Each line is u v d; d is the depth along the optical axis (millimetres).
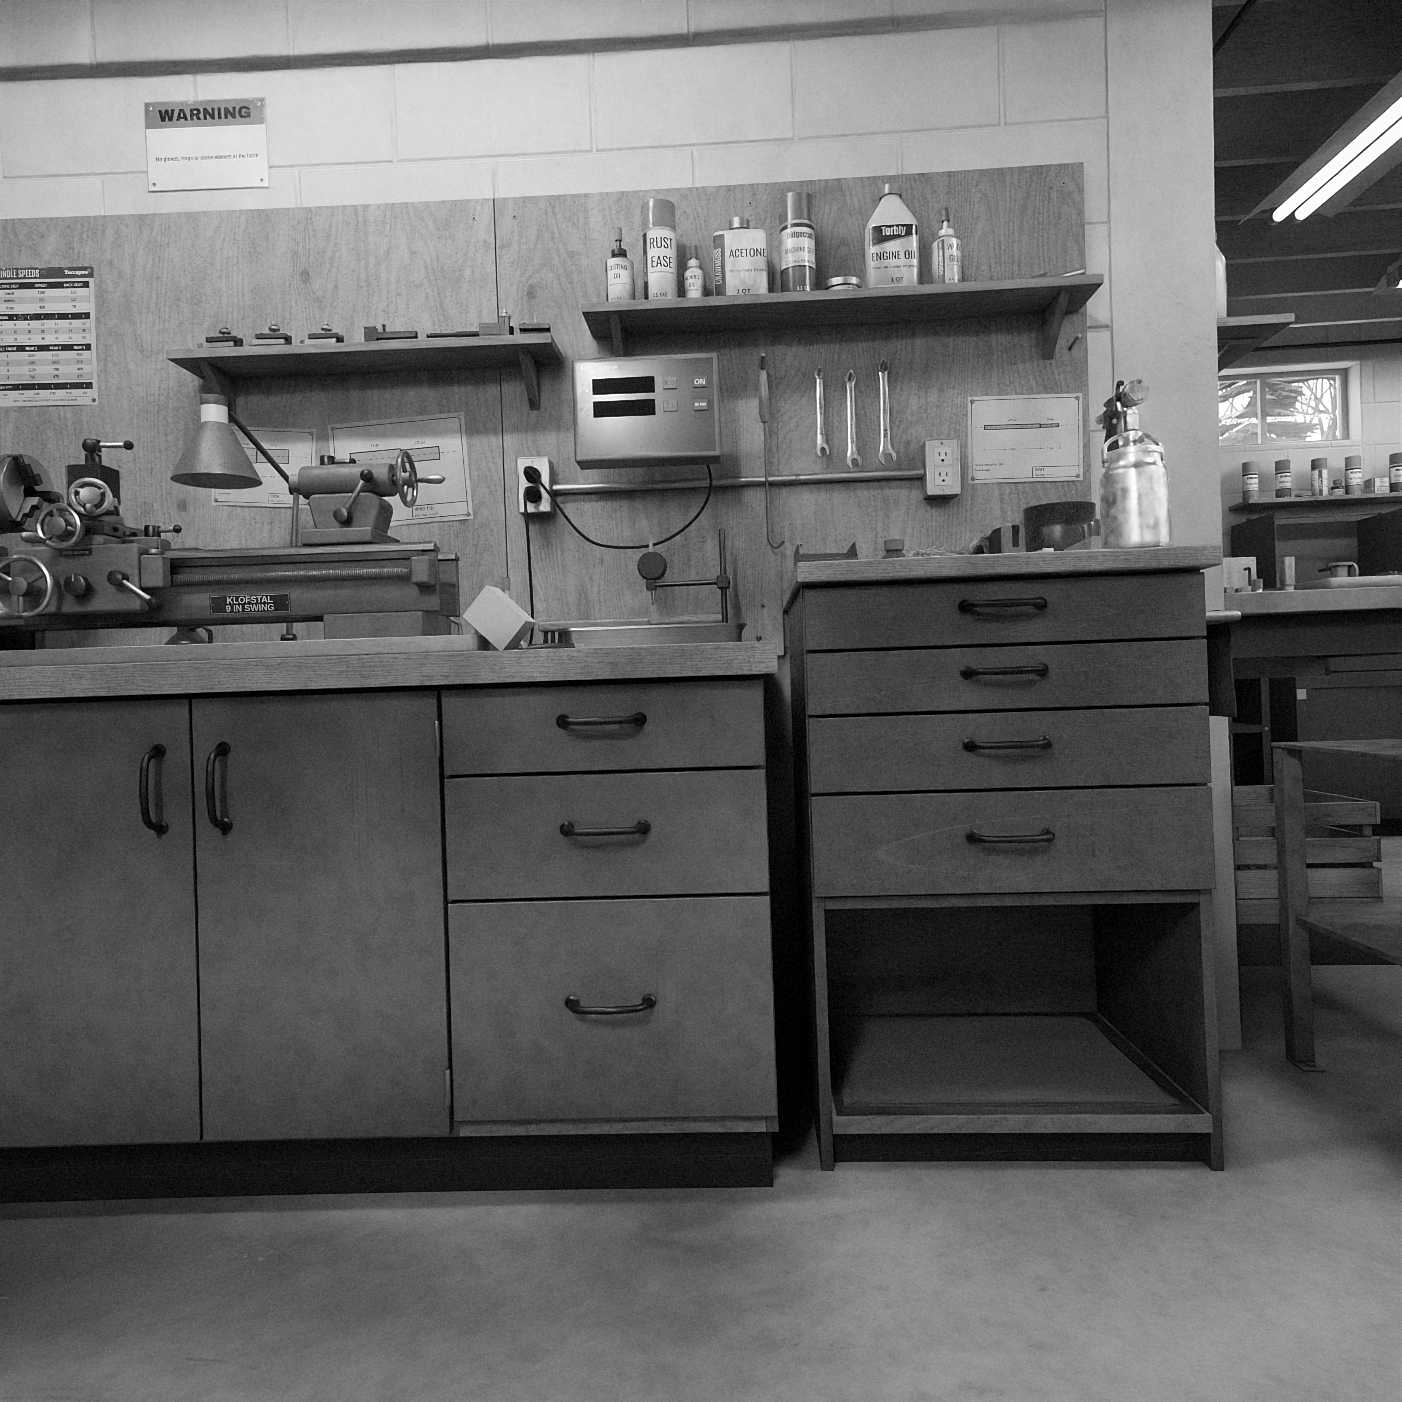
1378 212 4092
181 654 1543
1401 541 4785
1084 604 1543
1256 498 5060
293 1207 1534
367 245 2115
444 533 2108
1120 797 1541
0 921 1525
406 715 1496
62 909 1521
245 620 1783
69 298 2143
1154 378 2057
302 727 1503
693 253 2009
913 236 1975
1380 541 4937
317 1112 1503
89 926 1519
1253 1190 1496
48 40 2164
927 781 1554
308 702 1503
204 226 2131
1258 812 2331
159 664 1477
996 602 1505
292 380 2123
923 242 2061
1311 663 2678
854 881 1560
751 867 1472
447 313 2107
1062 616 1544
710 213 2081
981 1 2073
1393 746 1798
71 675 1484
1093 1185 1518
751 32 2095
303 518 2122
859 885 1559
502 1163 1556
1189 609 1536
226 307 2129
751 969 1472
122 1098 1516
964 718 1551
